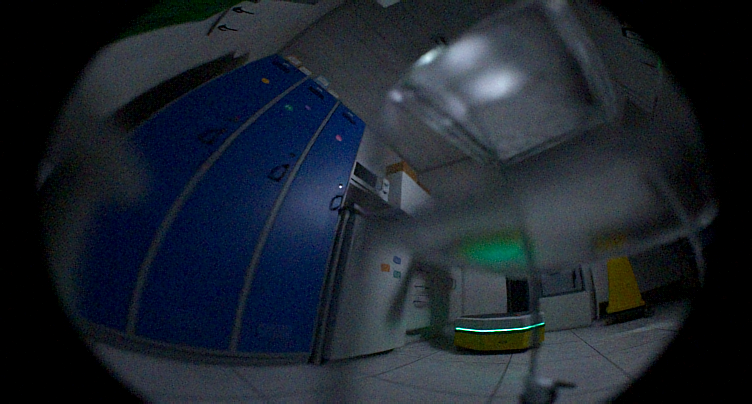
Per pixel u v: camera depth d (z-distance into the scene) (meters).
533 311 0.354
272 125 0.812
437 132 2.667
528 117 0.443
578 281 1.110
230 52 0.813
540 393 0.186
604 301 0.976
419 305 1.257
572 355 0.430
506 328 0.782
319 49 1.602
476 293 1.913
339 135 1.187
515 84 0.360
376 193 0.181
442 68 0.363
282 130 0.852
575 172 0.075
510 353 0.690
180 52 0.421
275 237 0.696
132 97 0.397
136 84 0.355
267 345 0.496
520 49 0.268
